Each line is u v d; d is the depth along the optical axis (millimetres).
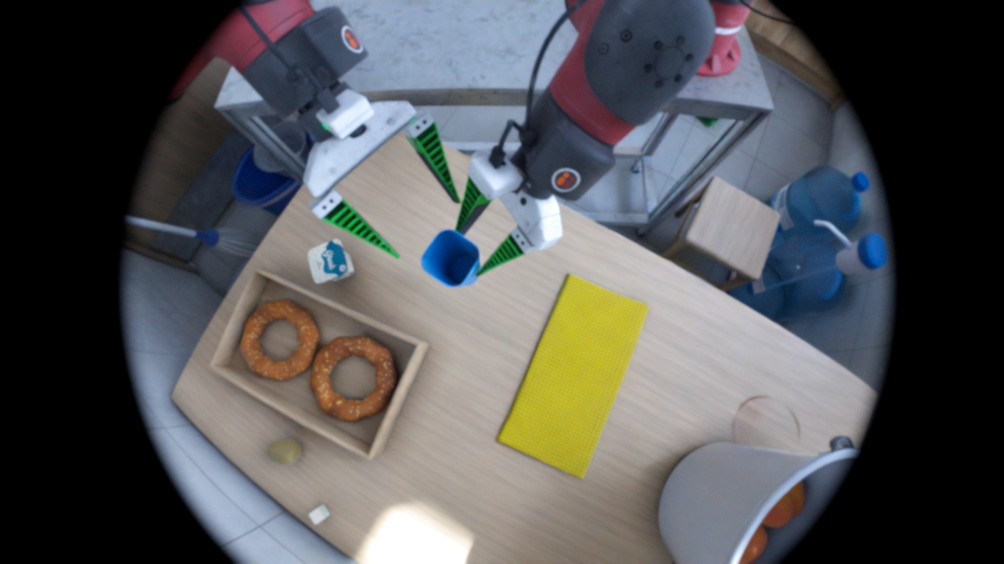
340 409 503
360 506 504
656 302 568
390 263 591
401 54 658
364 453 477
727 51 622
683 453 514
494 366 550
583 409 529
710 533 332
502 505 503
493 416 533
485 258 590
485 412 534
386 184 625
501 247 398
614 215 1247
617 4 216
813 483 405
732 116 663
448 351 556
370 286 583
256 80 248
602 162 268
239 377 519
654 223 1243
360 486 511
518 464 516
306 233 607
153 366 597
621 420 528
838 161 1343
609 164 273
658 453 515
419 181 625
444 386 544
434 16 682
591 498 503
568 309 563
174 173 1113
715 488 377
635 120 260
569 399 533
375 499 506
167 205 1150
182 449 466
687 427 523
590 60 237
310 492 508
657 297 570
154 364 606
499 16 678
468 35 666
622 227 1383
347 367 545
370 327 559
